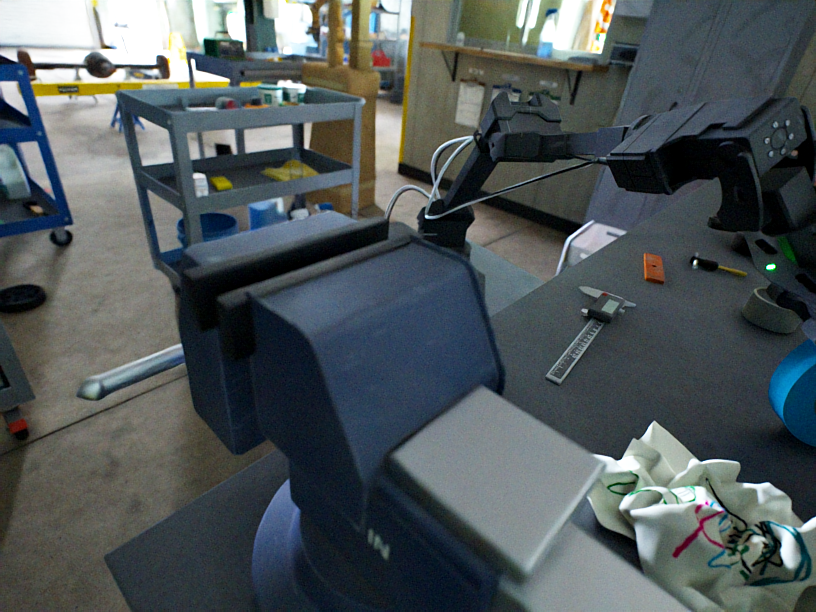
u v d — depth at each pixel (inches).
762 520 13.09
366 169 123.41
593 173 118.30
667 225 35.86
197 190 68.05
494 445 8.19
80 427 57.30
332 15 104.18
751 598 11.09
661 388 18.70
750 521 12.99
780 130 12.12
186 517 12.25
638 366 19.83
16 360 50.79
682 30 82.16
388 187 149.18
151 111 61.26
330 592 9.61
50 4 367.70
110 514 48.19
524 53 119.99
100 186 126.88
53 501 48.83
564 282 25.96
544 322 22.16
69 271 88.04
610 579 7.70
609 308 22.76
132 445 55.74
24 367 65.24
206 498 12.77
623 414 17.19
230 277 8.73
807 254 13.34
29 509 47.86
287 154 92.05
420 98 146.87
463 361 9.41
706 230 35.70
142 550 11.43
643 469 14.07
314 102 85.56
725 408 18.01
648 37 85.91
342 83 108.25
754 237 15.99
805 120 12.32
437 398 8.82
